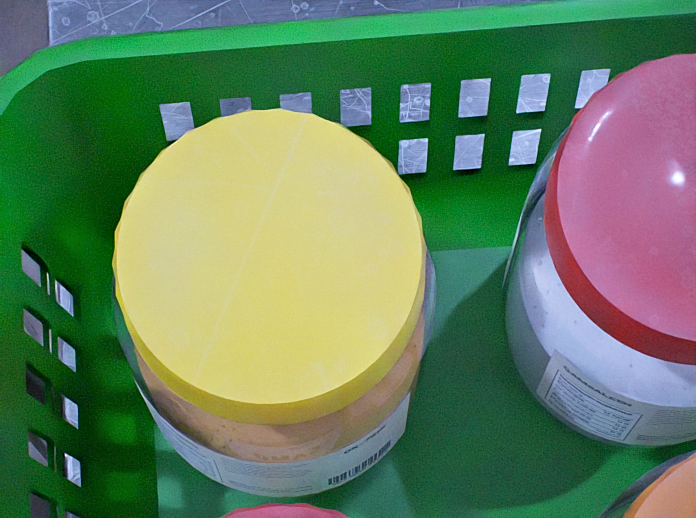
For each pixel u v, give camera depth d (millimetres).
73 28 617
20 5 1597
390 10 618
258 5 619
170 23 618
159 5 619
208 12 619
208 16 618
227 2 620
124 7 619
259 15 618
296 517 438
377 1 619
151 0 620
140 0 620
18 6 1597
